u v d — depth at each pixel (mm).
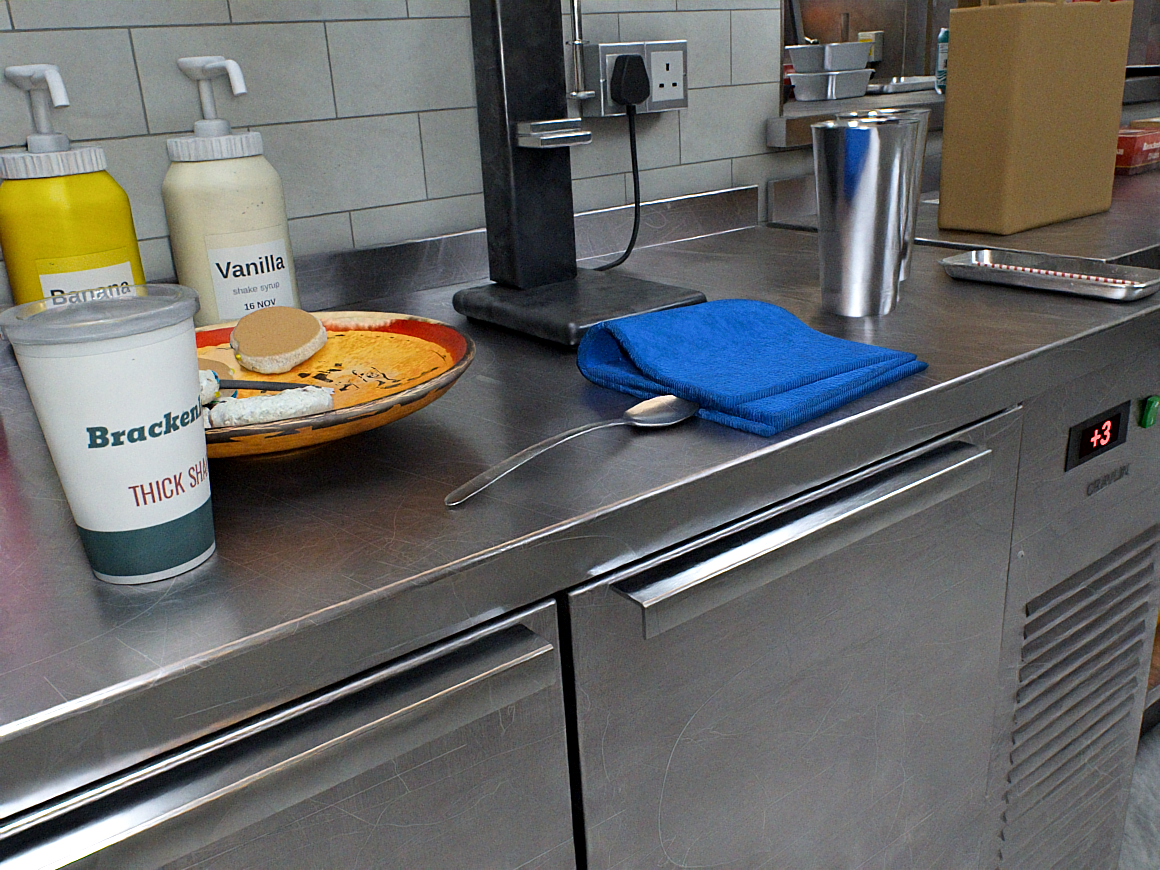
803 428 683
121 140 984
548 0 957
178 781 453
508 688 530
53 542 579
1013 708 982
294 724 488
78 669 449
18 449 737
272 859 509
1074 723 1077
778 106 1498
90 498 503
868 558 760
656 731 662
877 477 728
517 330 955
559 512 578
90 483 499
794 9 4601
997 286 1044
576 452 666
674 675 659
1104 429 950
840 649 767
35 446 741
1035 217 1339
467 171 1217
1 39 905
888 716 833
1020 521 899
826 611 744
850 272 944
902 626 812
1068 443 917
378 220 1164
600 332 799
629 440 681
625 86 1239
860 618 773
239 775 454
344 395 756
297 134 1085
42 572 543
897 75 4720
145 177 1005
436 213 1206
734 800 732
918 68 2461
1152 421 1002
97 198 812
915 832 910
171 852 437
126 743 442
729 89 1433
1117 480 998
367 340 834
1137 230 1295
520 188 989
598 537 581
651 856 690
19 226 795
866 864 871
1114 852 1249
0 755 411
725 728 705
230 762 464
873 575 769
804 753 772
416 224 1194
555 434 701
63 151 797
